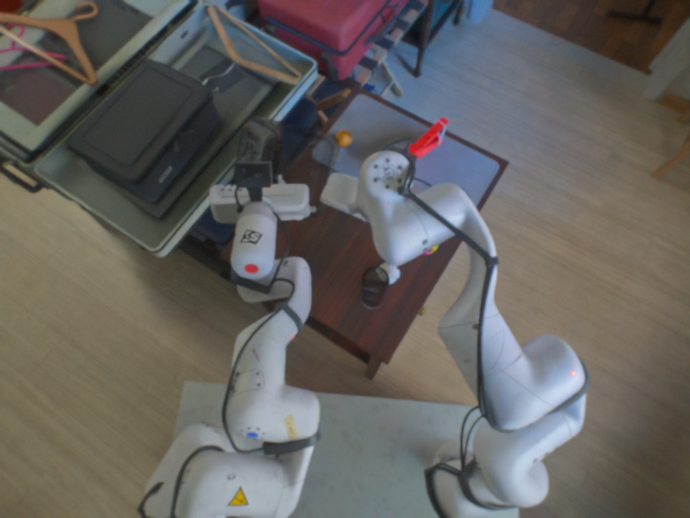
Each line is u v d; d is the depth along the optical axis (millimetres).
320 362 1722
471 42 2299
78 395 1690
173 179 1231
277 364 687
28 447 1626
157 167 1143
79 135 1135
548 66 2235
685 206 1942
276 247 1184
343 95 1567
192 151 1250
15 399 1687
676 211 1934
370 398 1194
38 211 1977
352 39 1449
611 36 2301
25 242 1923
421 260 1165
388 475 1126
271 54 1416
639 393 1664
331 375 1703
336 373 1706
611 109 2135
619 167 2018
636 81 2192
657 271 1837
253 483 627
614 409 1645
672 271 1836
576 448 1599
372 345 1087
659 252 1867
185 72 1392
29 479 1587
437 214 561
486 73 2224
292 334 759
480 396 558
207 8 1395
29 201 1996
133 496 1563
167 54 1387
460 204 572
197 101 1179
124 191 1224
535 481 636
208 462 622
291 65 1402
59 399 1685
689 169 2009
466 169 1260
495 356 544
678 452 1590
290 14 1436
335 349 1739
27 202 1995
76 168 1268
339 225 1205
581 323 1763
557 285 1821
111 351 1748
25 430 1647
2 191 2017
